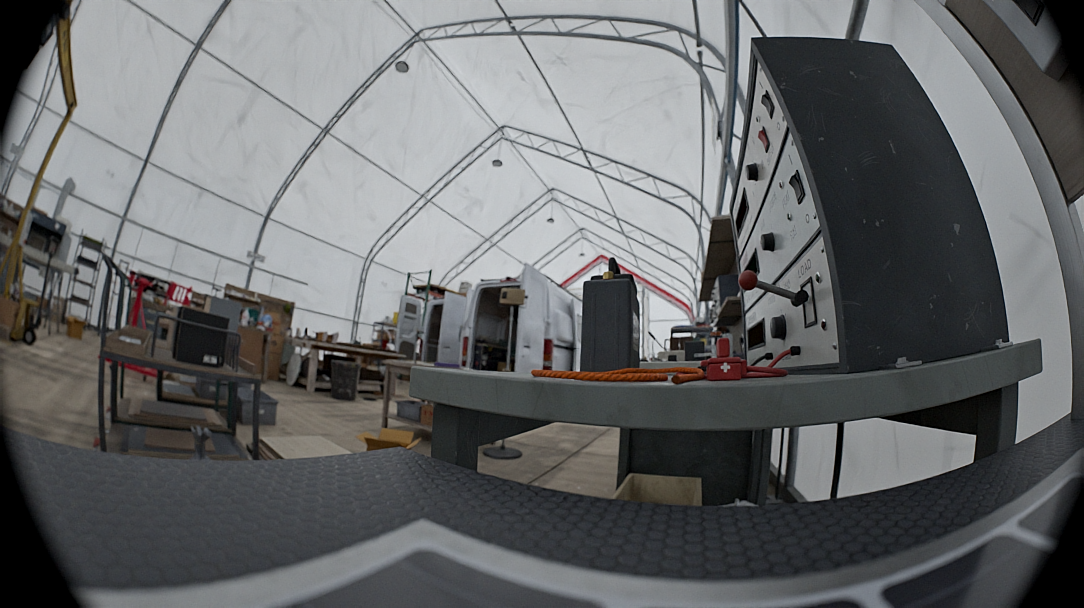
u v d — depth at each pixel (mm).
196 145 4002
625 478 1194
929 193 176
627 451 1226
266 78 4195
